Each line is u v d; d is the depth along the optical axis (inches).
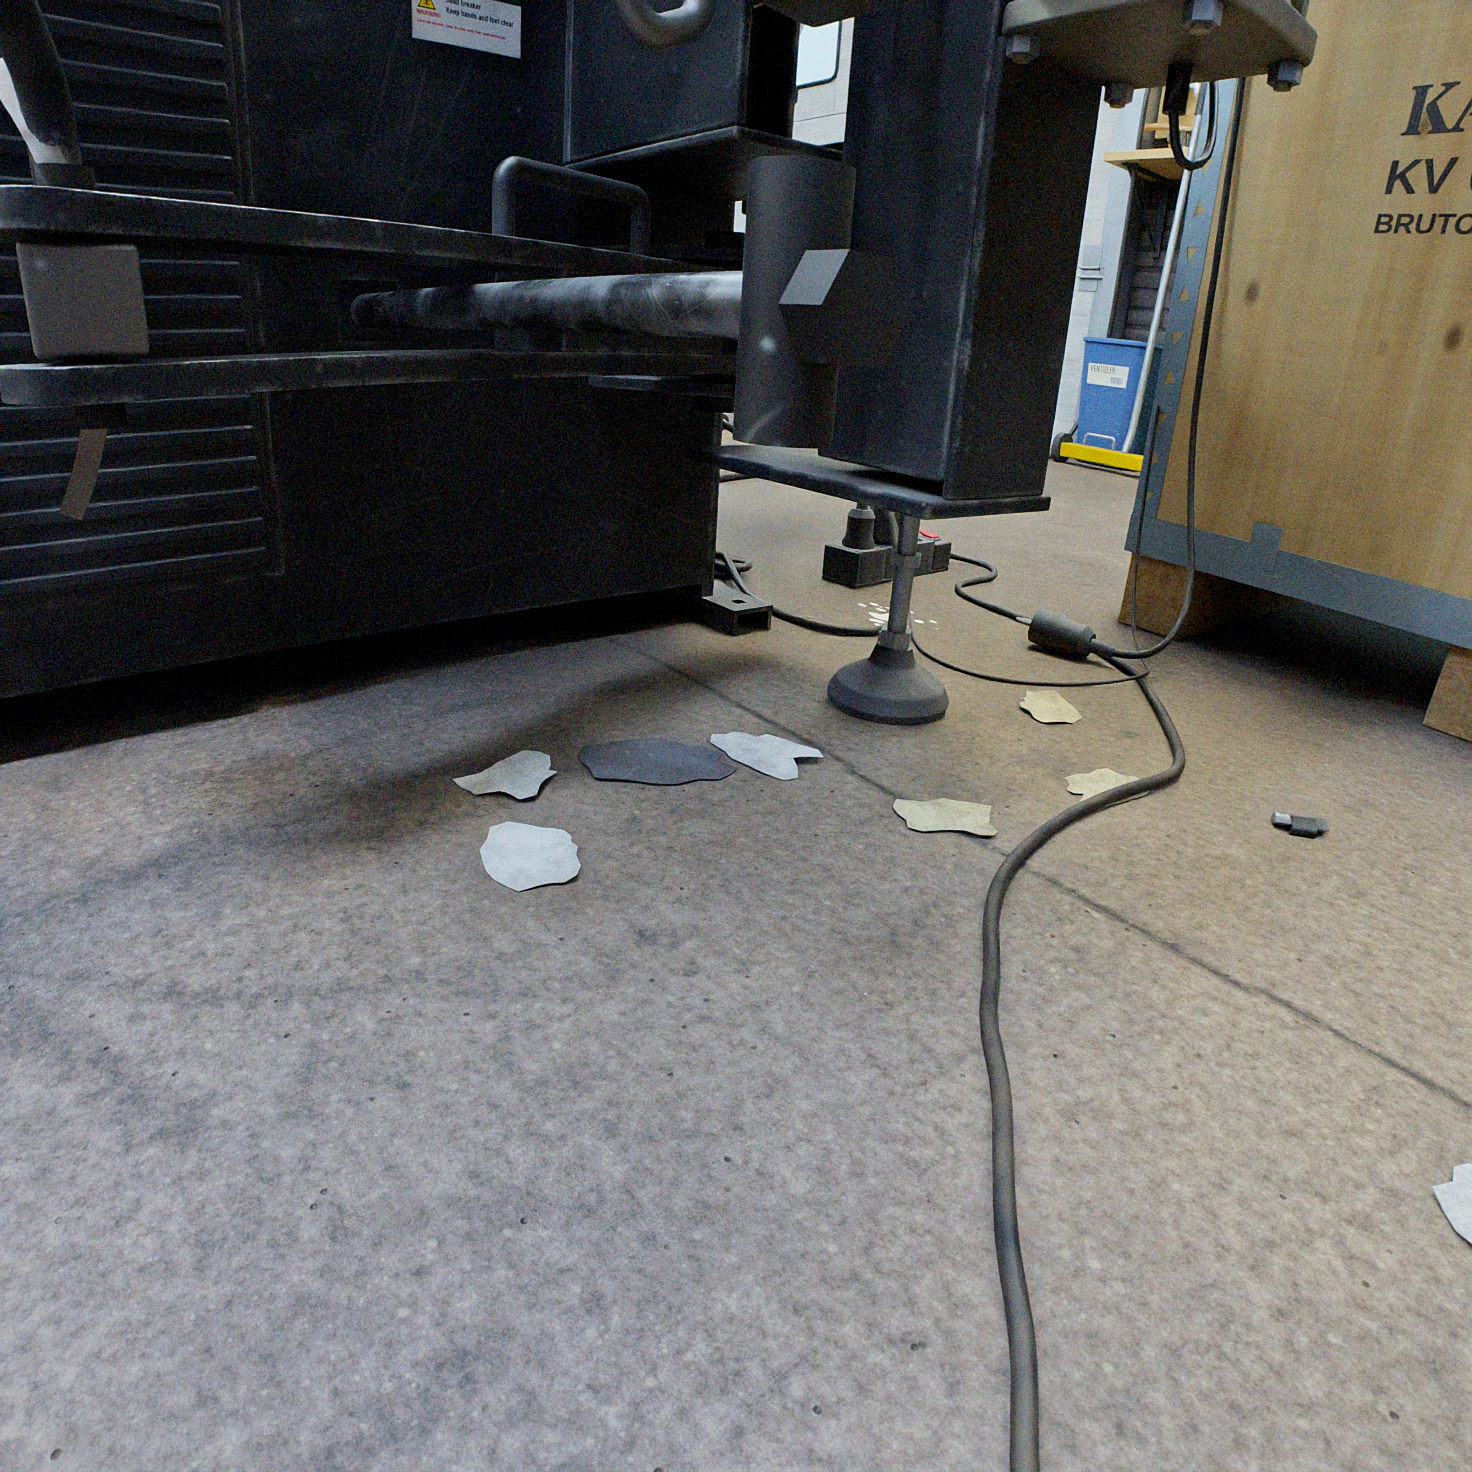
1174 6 15.13
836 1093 14.48
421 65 23.24
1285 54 16.63
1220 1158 13.35
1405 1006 16.85
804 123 143.14
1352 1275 11.38
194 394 14.40
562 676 30.72
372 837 20.65
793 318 11.00
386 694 28.43
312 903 18.13
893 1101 14.37
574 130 25.81
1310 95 29.76
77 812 20.54
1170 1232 12.09
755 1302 11.00
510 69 24.72
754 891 19.73
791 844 21.63
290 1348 9.83
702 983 16.83
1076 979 17.45
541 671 31.04
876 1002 16.61
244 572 25.44
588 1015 15.82
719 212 30.81
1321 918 19.73
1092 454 102.66
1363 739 30.30
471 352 19.56
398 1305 10.53
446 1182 12.33
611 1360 10.15
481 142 25.09
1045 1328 10.75
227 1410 9.08
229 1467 8.56
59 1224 10.88
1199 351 35.55
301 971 16.19
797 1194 12.61
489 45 24.06
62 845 19.18
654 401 32.17
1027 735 28.56
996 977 16.92
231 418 23.09
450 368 19.02
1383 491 31.24
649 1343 10.39
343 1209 11.72
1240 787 25.99
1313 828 23.22
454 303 19.21
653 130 22.91
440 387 27.29
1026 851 21.37
